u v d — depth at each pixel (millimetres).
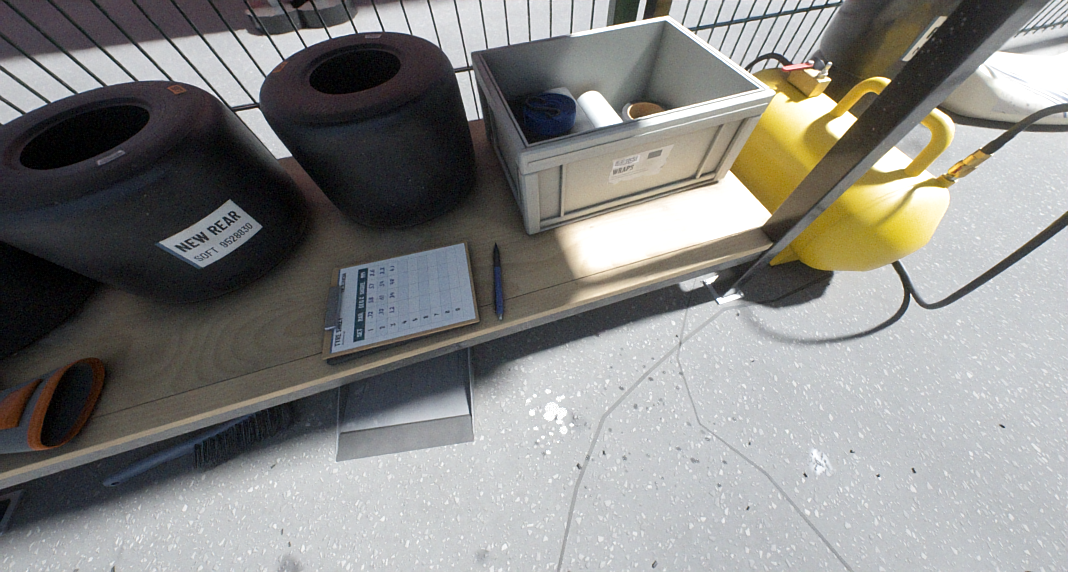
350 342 427
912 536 472
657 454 535
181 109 391
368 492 515
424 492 513
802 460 527
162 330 459
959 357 612
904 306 671
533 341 646
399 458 540
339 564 468
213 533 491
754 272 609
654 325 660
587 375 608
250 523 496
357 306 456
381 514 499
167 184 357
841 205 556
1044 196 830
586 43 580
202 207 391
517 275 497
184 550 480
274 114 393
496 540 479
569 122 524
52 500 518
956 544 466
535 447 545
